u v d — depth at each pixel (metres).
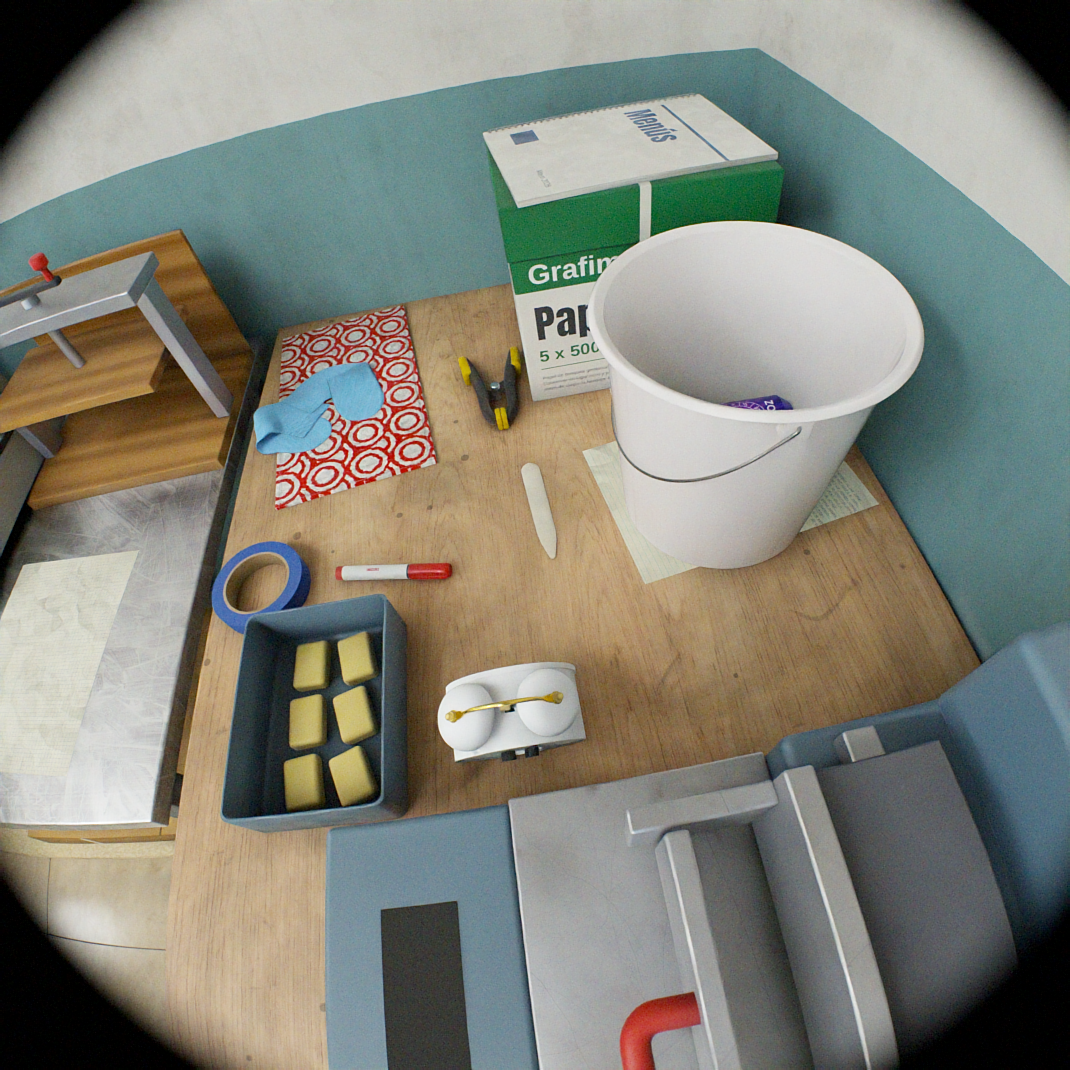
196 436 0.814
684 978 0.262
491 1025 0.295
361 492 0.741
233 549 0.708
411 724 0.556
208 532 0.730
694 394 0.701
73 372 0.726
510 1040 0.290
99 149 0.698
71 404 0.683
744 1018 0.277
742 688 0.543
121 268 0.664
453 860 0.351
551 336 0.721
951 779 0.263
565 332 0.719
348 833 0.366
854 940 0.211
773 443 0.429
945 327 0.515
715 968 0.220
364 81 0.709
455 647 0.600
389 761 0.483
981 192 0.428
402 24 0.661
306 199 0.822
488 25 0.678
